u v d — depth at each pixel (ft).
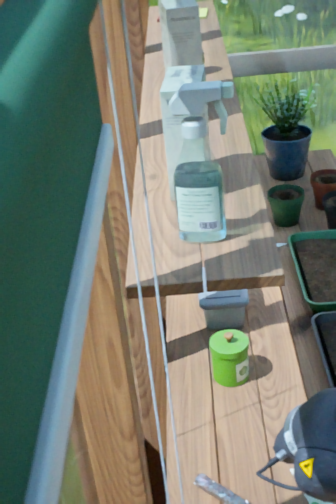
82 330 1.484
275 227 7.130
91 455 3.281
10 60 0.780
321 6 24.279
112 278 2.805
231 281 3.136
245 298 5.643
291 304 6.007
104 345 2.964
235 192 3.825
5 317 1.023
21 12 0.948
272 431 4.807
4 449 0.966
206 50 6.173
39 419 1.172
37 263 1.250
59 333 1.386
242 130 4.555
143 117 4.927
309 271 6.156
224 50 6.120
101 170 2.031
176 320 5.972
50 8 1.008
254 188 3.844
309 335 5.635
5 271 1.043
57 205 1.471
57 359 1.319
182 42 4.682
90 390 3.086
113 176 4.705
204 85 3.053
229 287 3.151
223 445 4.743
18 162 0.646
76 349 1.399
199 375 5.358
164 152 4.375
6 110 0.681
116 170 4.683
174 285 3.142
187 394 5.195
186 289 3.152
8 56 0.788
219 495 4.318
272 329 5.745
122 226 4.891
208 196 3.259
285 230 7.061
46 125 0.774
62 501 7.840
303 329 5.706
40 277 1.264
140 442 3.311
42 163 1.359
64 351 1.338
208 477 4.434
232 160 4.179
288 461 2.970
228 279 3.130
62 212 1.519
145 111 5.025
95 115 2.179
